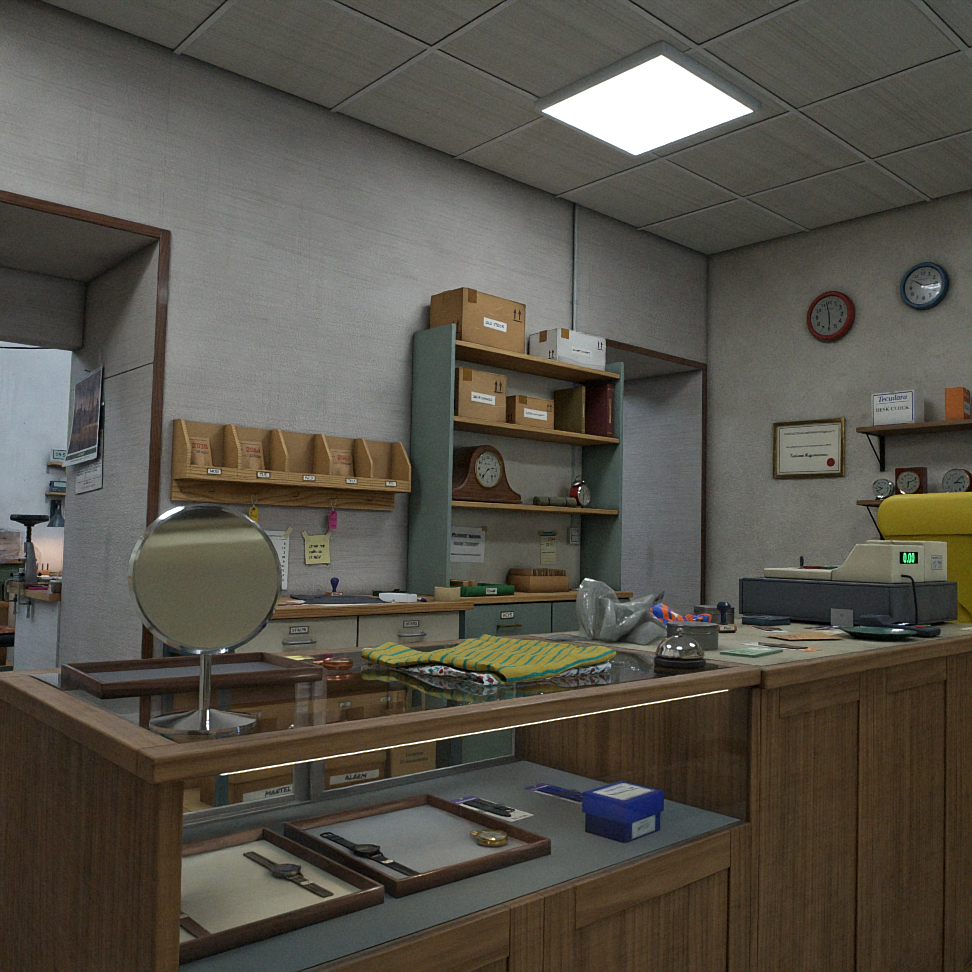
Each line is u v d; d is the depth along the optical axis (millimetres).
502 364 3920
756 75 3131
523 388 4103
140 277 3113
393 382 3639
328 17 2836
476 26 2873
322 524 3400
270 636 2735
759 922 1492
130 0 2752
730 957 1433
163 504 2993
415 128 3611
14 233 2963
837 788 1690
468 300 3599
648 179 4072
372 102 3398
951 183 4009
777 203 4315
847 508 4447
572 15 2799
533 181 4127
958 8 2692
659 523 5234
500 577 3975
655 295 4809
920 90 3194
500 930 1105
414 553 3618
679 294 4954
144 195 2977
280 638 2757
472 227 3948
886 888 1820
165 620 931
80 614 3384
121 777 897
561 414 4157
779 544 4712
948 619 2412
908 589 2246
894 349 4312
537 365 3925
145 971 833
